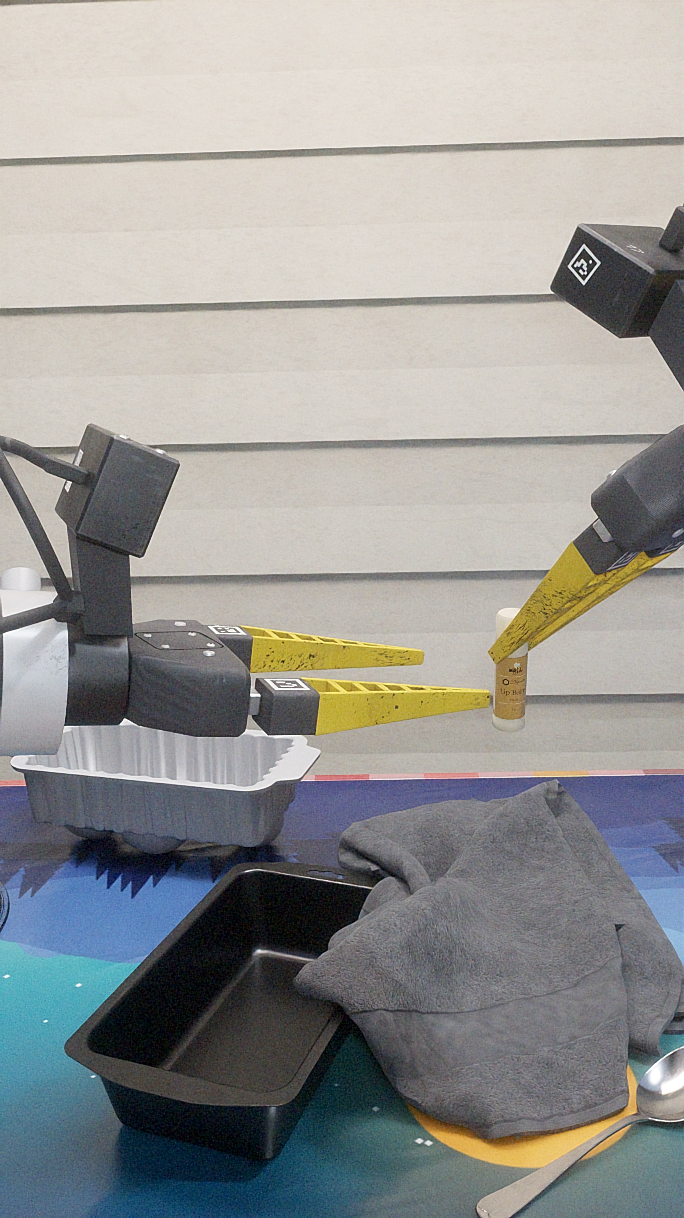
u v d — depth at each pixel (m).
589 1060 0.718
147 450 0.466
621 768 1.301
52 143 1.136
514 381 1.187
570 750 1.299
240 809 0.959
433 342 1.180
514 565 1.236
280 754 1.066
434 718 1.295
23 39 1.116
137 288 1.171
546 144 1.124
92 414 1.211
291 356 1.190
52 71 1.123
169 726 0.492
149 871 1.015
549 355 1.179
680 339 0.474
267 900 0.878
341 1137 0.681
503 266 1.153
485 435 1.198
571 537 1.228
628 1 1.086
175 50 1.113
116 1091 0.674
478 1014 0.744
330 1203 0.630
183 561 1.250
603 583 0.533
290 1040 0.771
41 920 0.937
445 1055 0.716
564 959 0.796
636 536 0.468
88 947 0.894
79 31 1.112
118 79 1.122
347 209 1.148
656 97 1.105
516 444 1.206
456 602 1.256
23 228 1.165
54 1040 0.780
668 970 0.800
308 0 1.096
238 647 0.578
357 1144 0.675
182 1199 0.636
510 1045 0.721
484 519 1.228
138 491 0.469
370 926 0.735
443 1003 0.741
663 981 0.792
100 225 1.161
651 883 0.971
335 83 1.115
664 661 1.262
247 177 1.143
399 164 1.134
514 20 1.094
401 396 1.194
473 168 1.132
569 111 1.111
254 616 1.270
